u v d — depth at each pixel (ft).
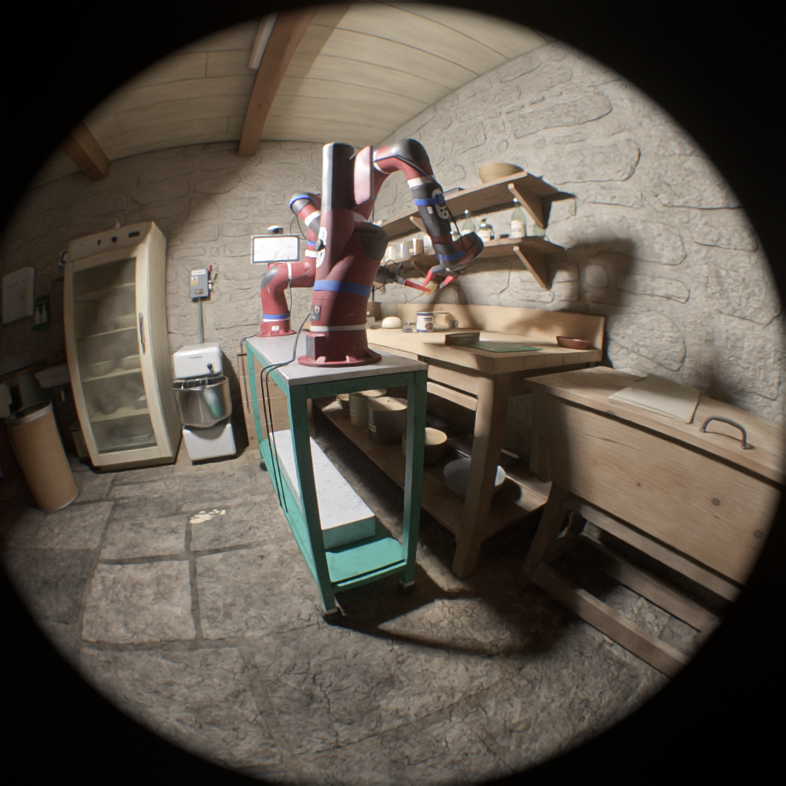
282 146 6.669
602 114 1.960
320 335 2.369
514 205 4.215
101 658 1.359
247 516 4.741
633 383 2.467
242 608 2.885
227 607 2.851
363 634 2.685
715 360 1.939
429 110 5.039
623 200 2.487
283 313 5.051
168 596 2.757
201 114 4.096
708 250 1.660
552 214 3.633
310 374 2.101
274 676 2.002
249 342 4.687
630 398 1.880
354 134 6.723
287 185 7.240
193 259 6.809
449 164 5.240
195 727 1.080
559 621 2.472
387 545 3.291
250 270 7.608
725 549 0.909
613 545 3.406
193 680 1.666
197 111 3.899
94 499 4.354
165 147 5.031
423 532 4.474
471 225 5.247
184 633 2.270
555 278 3.964
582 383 2.432
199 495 5.182
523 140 3.463
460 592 3.243
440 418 6.815
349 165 2.055
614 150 2.186
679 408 1.618
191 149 5.507
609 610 2.022
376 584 3.466
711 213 1.397
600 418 2.002
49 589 1.832
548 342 3.935
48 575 2.054
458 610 2.969
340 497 3.703
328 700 1.787
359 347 2.447
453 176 5.238
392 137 6.694
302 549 3.243
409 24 1.946
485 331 5.200
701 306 1.999
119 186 4.855
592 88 1.776
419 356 3.622
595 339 3.483
